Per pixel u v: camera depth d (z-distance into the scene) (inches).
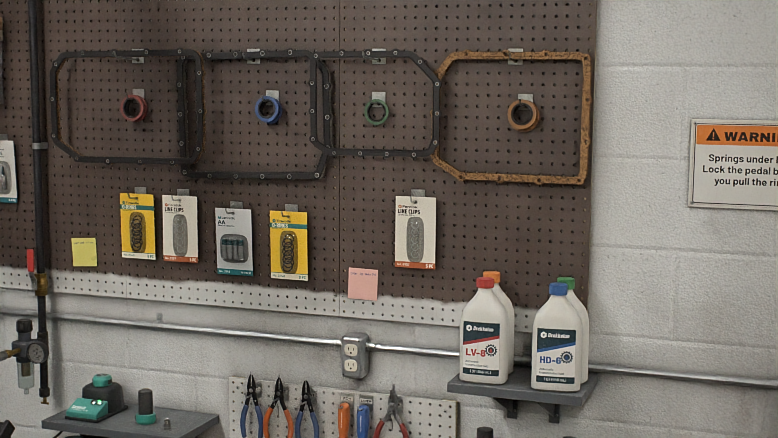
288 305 110.67
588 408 102.31
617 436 101.68
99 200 116.80
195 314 115.35
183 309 115.77
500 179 101.84
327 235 108.36
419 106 103.68
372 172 106.02
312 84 104.99
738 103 94.82
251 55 107.88
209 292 113.56
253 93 109.33
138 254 115.16
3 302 123.60
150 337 117.53
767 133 94.05
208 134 111.53
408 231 104.59
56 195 118.56
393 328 107.98
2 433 103.70
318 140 105.63
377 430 107.79
